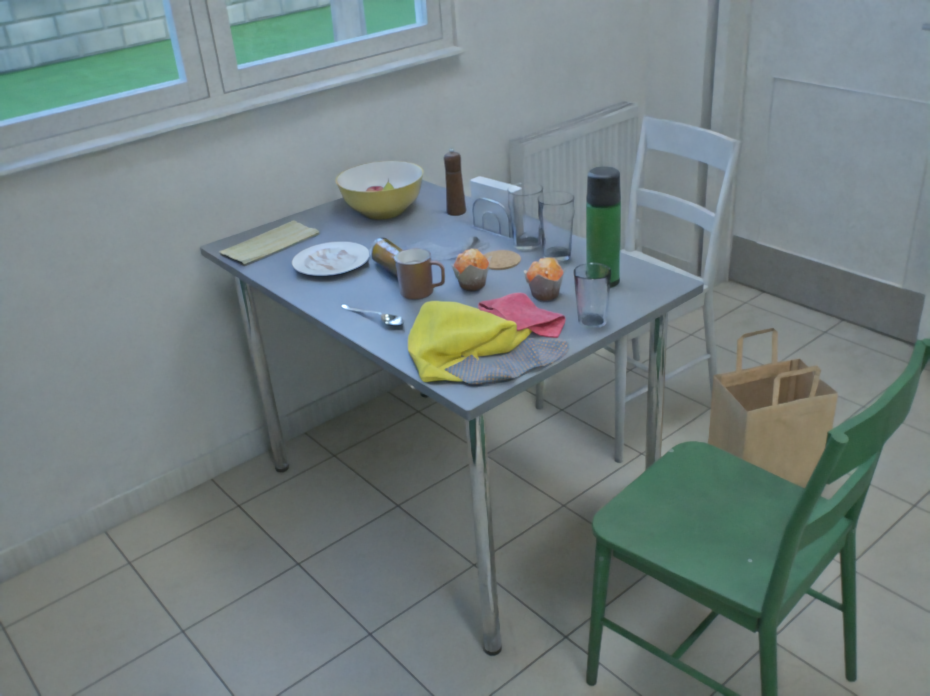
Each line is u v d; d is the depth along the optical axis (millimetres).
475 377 1751
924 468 2577
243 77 2415
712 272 2635
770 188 3333
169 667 2151
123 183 2285
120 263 2352
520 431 2863
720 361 3132
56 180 2178
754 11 3118
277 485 2714
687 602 2212
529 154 3031
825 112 3058
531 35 2991
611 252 2007
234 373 2697
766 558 1700
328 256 2298
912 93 2815
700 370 3093
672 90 3368
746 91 3258
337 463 2786
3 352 2237
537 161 3068
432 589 2308
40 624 2298
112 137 2220
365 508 2596
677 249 3641
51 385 2346
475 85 2911
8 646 2242
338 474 2739
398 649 2150
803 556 1698
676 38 3270
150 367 2511
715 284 3607
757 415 2279
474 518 1919
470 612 2233
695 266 3634
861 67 2906
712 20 3167
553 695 2009
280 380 2815
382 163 2593
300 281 2196
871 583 2224
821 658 2044
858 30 2869
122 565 2463
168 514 2634
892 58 2821
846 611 1883
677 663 1807
